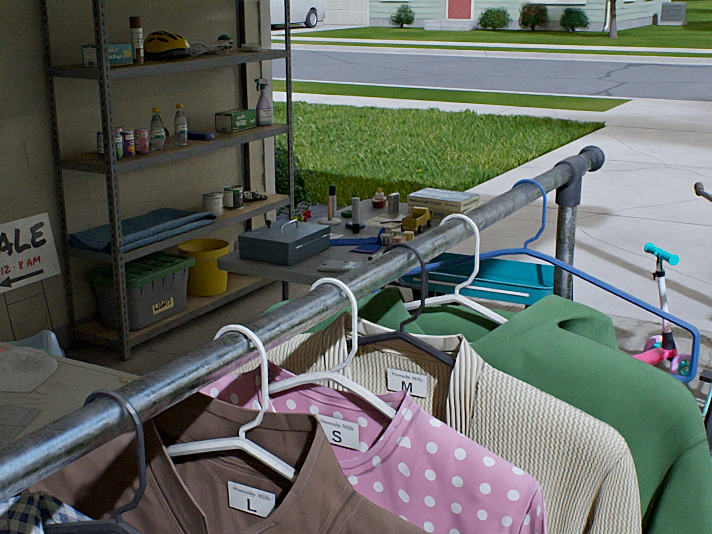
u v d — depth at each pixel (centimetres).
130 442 74.3
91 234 474.6
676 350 451.1
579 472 84.0
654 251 439.9
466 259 121.5
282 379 83.1
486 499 74.3
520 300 472.2
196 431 72.1
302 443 66.9
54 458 51.6
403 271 86.0
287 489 69.8
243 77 575.8
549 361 94.6
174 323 497.4
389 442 77.3
